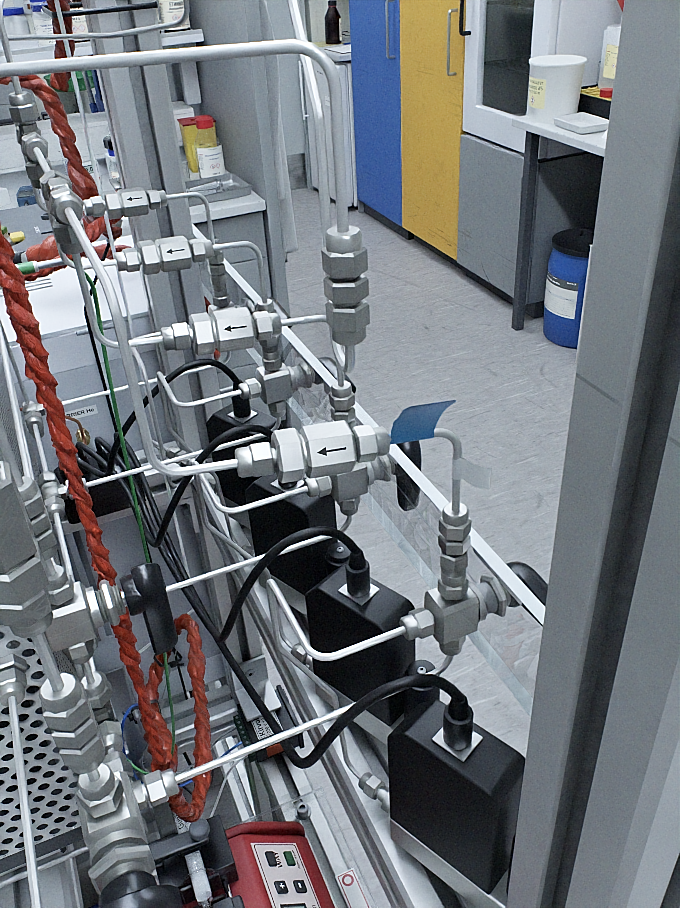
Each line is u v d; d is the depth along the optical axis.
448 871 0.410
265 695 0.957
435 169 3.955
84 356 0.749
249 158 2.392
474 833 0.372
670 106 0.117
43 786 0.428
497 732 1.863
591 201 3.425
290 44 0.189
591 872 0.211
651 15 0.116
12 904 0.434
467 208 3.783
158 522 0.607
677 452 0.136
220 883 0.692
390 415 3.022
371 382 3.235
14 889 0.441
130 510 0.774
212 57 0.192
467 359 3.351
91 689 0.335
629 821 0.185
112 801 0.233
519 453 2.776
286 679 0.584
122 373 0.773
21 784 0.287
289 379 0.504
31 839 0.270
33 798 0.384
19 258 0.753
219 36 2.330
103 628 0.927
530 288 3.532
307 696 0.537
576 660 0.187
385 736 0.484
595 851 0.206
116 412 0.501
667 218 0.126
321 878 0.771
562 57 2.917
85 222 0.736
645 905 0.210
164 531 0.524
